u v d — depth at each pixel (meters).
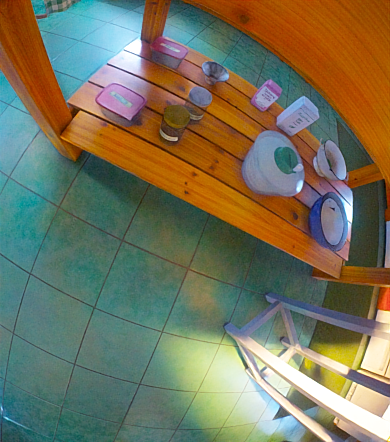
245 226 0.643
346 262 1.190
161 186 0.565
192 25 1.097
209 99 0.538
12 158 0.564
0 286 0.466
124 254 0.684
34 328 0.488
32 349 0.459
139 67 0.615
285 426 0.756
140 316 0.657
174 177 0.584
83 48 0.755
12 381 0.367
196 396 0.645
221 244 0.834
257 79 1.185
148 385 0.594
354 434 0.617
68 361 0.507
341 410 0.183
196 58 0.729
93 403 0.484
